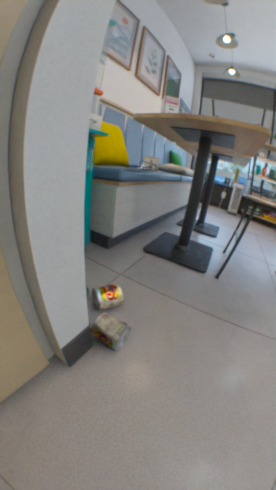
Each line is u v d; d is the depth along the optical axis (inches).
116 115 42.34
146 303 24.91
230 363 15.92
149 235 49.08
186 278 31.90
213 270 35.60
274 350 16.69
